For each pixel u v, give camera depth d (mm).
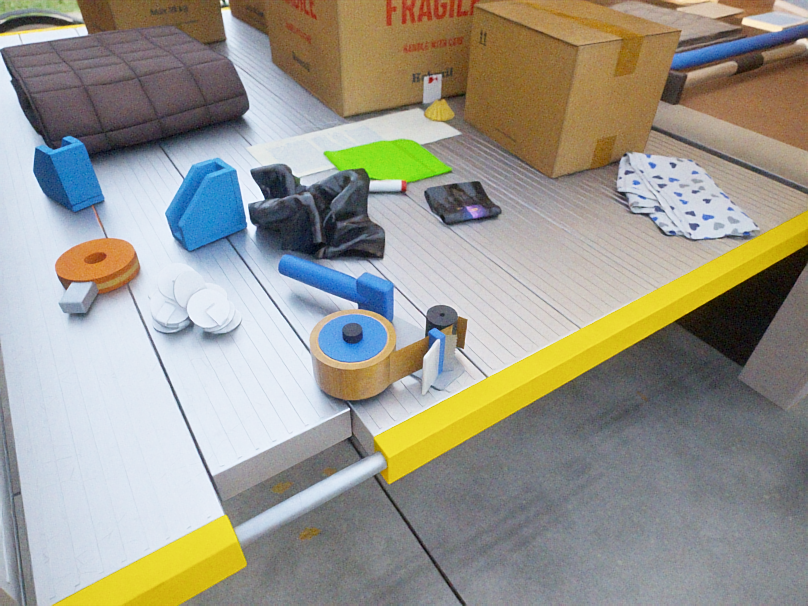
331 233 798
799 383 1036
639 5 1964
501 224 876
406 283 754
